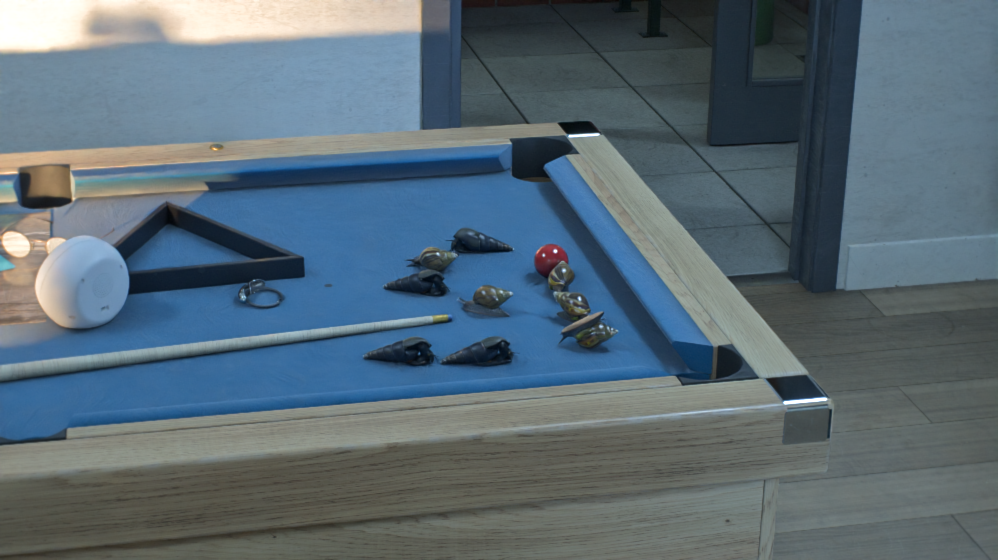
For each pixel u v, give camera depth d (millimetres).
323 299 2486
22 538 1959
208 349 2309
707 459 2112
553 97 6044
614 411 2088
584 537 2201
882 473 3643
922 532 3428
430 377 2261
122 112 3963
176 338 2361
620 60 6479
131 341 2350
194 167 2875
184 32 3924
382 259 2625
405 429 2040
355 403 2100
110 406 2176
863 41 4285
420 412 2080
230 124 4027
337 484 2018
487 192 2897
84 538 1976
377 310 2453
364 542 2136
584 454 2073
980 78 4392
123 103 3955
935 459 3701
